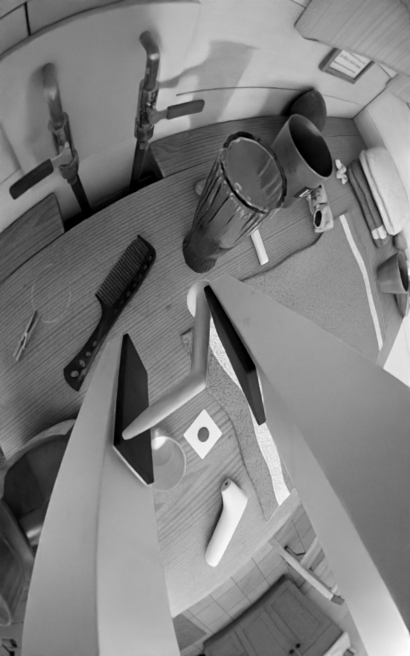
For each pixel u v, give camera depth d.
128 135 0.309
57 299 0.306
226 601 1.183
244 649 0.864
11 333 0.271
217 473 0.367
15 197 0.175
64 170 0.227
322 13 0.180
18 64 0.096
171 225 0.381
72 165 0.230
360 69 0.374
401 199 0.549
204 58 0.263
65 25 0.102
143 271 0.353
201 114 0.392
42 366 0.288
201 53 0.251
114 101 0.233
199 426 0.364
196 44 0.232
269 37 0.257
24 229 0.290
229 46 0.256
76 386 0.298
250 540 0.374
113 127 0.274
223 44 0.249
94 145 0.279
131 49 0.177
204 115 0.399
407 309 0.607
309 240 0.492
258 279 0.422
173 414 0.353
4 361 0.262
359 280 0.549
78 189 0.285
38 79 0.130
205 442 0.364
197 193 0.403
